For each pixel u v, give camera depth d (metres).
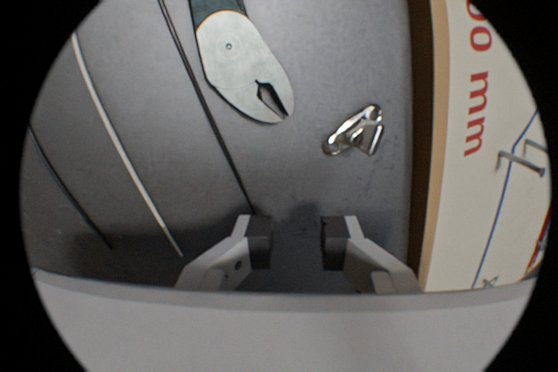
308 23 0.095
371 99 0.118
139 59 0.086
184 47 0.088
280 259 0.154
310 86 0.108
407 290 0.063
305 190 0.134
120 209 0.112
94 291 0.054
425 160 0.131
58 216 0.104
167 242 0.127
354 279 0.088
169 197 0.116
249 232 0.090
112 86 0.087
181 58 0.088
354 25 0.099
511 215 0.180
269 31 0.093
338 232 0.089
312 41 0.099
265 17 0.090
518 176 0.157
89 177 0.101
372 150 0.104
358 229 0.090
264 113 0.097
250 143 0.113
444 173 0.133
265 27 0.092
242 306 0.052
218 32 0.080
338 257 0.091
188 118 0.101
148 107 0.095
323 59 0.103
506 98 0.120
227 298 0.055
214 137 0.108
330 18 0.096
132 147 0.100
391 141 0.133
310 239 0.152
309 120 0.115
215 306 0.052
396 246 0.178
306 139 0.119
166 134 0.102
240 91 0.091
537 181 0.171
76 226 0.109
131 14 0.077
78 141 0.093
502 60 0.107
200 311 0.051
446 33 0.094
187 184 0.115
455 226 0.161
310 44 0.099
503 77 0.112
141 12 0.078
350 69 0.108
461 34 0.095
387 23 0.102
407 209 0.162
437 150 0.124
